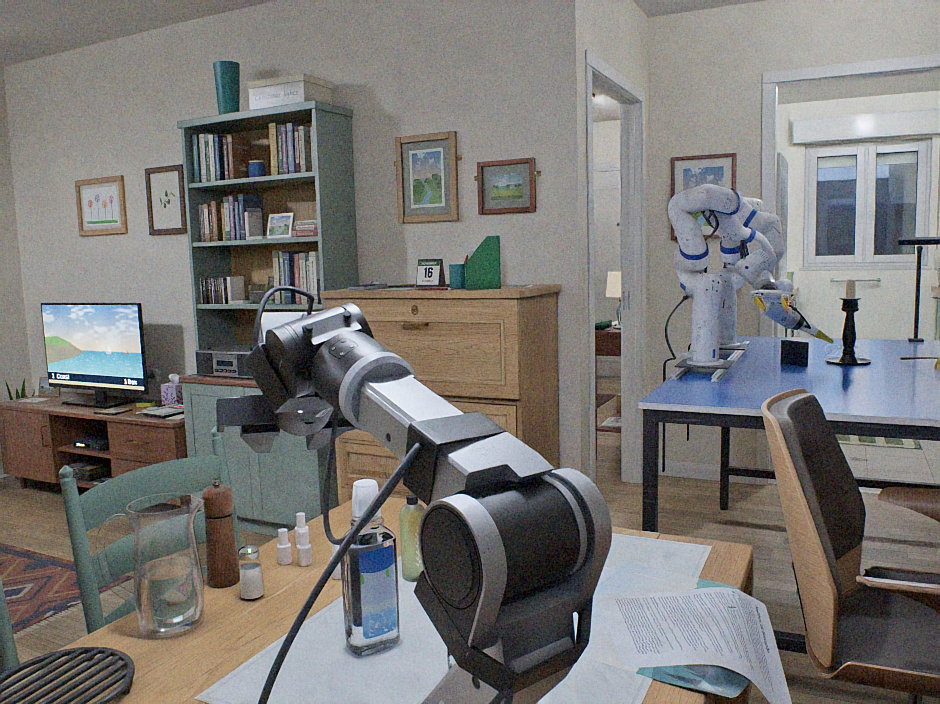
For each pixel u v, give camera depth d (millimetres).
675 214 2579
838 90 6062
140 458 3795
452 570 398
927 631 1556
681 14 3970
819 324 6740
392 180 3442
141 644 1073
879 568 1820
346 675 982
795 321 2813
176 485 1596
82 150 4326
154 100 4027
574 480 434
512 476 424
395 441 482
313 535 1489
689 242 2562
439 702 462
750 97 3876
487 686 419
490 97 3182
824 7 3668
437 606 415
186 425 3673
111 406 4069
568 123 3049
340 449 3233
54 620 2743
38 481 4540
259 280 3833
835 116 6349
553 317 3116
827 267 6649
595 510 424
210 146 3569
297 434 697
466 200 3293
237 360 3526
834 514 1745
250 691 949
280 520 3482
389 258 3502
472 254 2863
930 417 1847
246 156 3607
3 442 4309
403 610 1161
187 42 3874
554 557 406
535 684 413
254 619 1144
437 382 2958
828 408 1988
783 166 4126
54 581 3078
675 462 4287
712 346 2605
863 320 6576
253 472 3517
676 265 2693
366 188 3509
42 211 4552
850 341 2703
